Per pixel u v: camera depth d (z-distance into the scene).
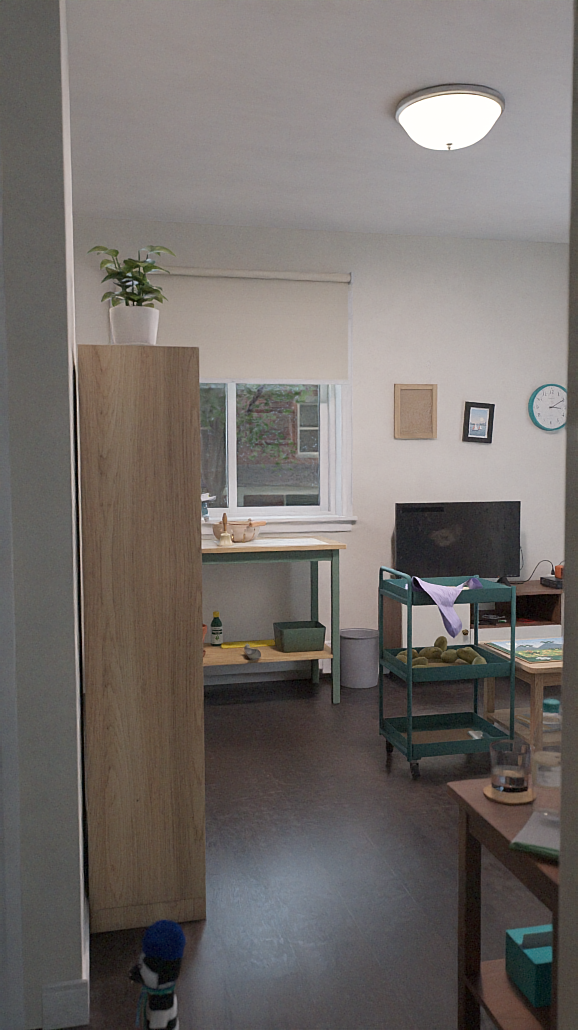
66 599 1.798
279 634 4.292
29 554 1.775
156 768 2.218
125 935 2.197
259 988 1.974
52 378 1.763
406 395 4.783
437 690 4.499
